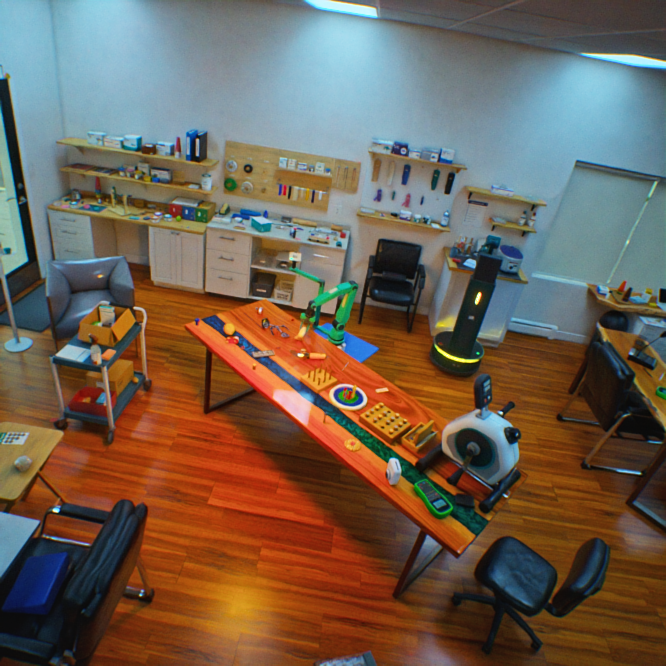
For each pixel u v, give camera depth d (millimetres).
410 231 5397
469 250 5235
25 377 3943
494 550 2665
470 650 2590
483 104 4647
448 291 5099
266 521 3127
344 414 3004
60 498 2888
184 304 5313
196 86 4859
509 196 4921
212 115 4991
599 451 4177
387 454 2760
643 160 4724
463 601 2833
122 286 4123
